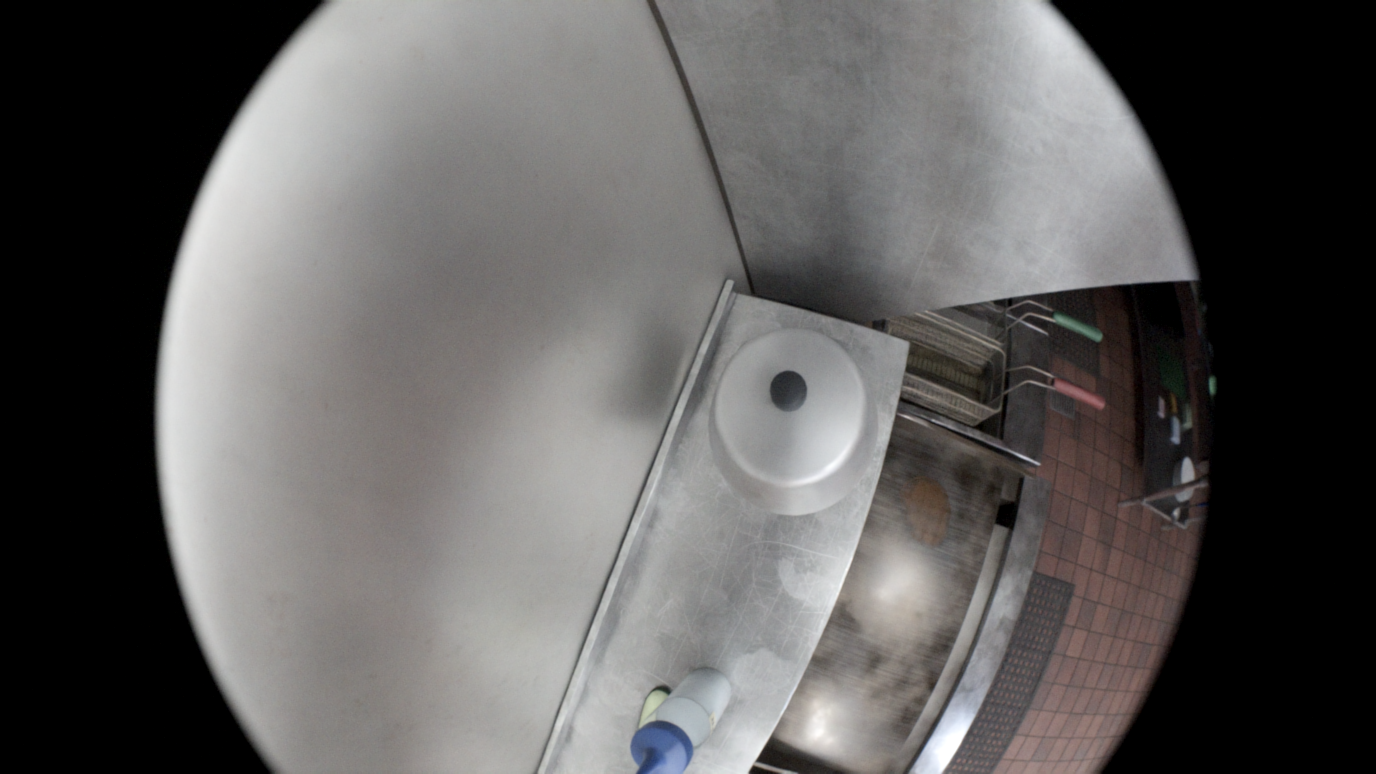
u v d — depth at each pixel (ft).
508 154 0.572
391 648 0.576
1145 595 2.532
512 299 0.720
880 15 0.465
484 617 0.863
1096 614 3.162
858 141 0.877
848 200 1.128
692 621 1.424
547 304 0.816
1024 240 0.796
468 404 0.694
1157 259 0.364
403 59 0.293
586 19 0.541
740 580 1.413
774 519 1.437
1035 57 0.292
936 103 0.612
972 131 0.615
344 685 0.440
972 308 2.855
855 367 1.247
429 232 0.498
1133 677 2.002
